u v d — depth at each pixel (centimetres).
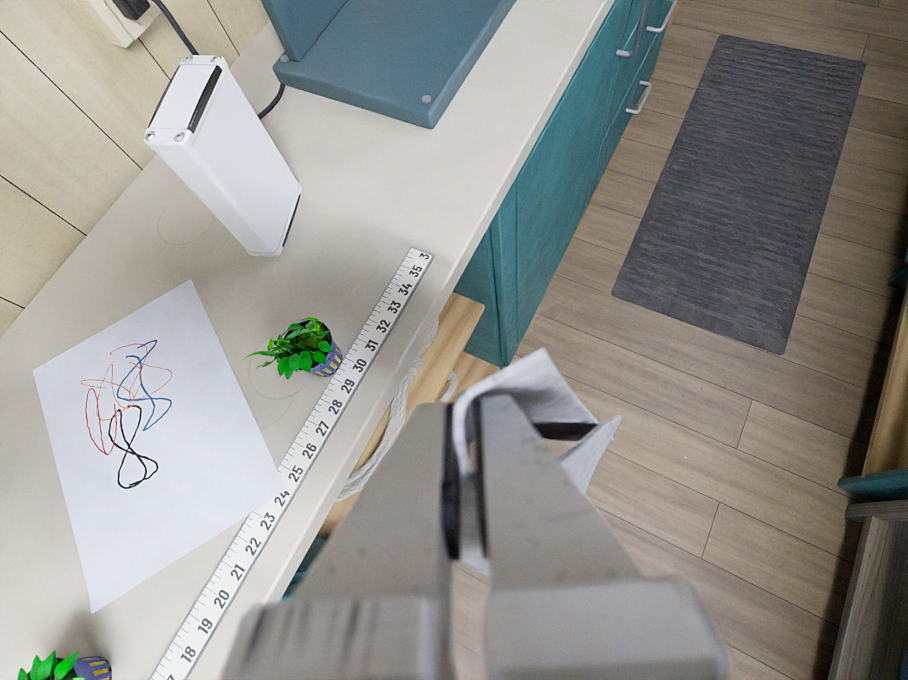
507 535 7.3
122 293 60.3
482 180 60.1
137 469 51.3
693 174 161.6
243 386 53.5
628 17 97.5
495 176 60.1
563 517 7.5
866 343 134.9
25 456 53.6
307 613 6.3
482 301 98.5
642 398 136.7
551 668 5.4
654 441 132.0
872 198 151.1
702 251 150.8
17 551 49.7
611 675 5.3
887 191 151.3
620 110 134.9
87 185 63.7
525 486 8.2
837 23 178.9
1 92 52.3
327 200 61.9
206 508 48.9
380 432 92.2
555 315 149.3
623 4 87.3
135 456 51.9
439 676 5.9
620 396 137.7
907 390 119.0
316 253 59.0
